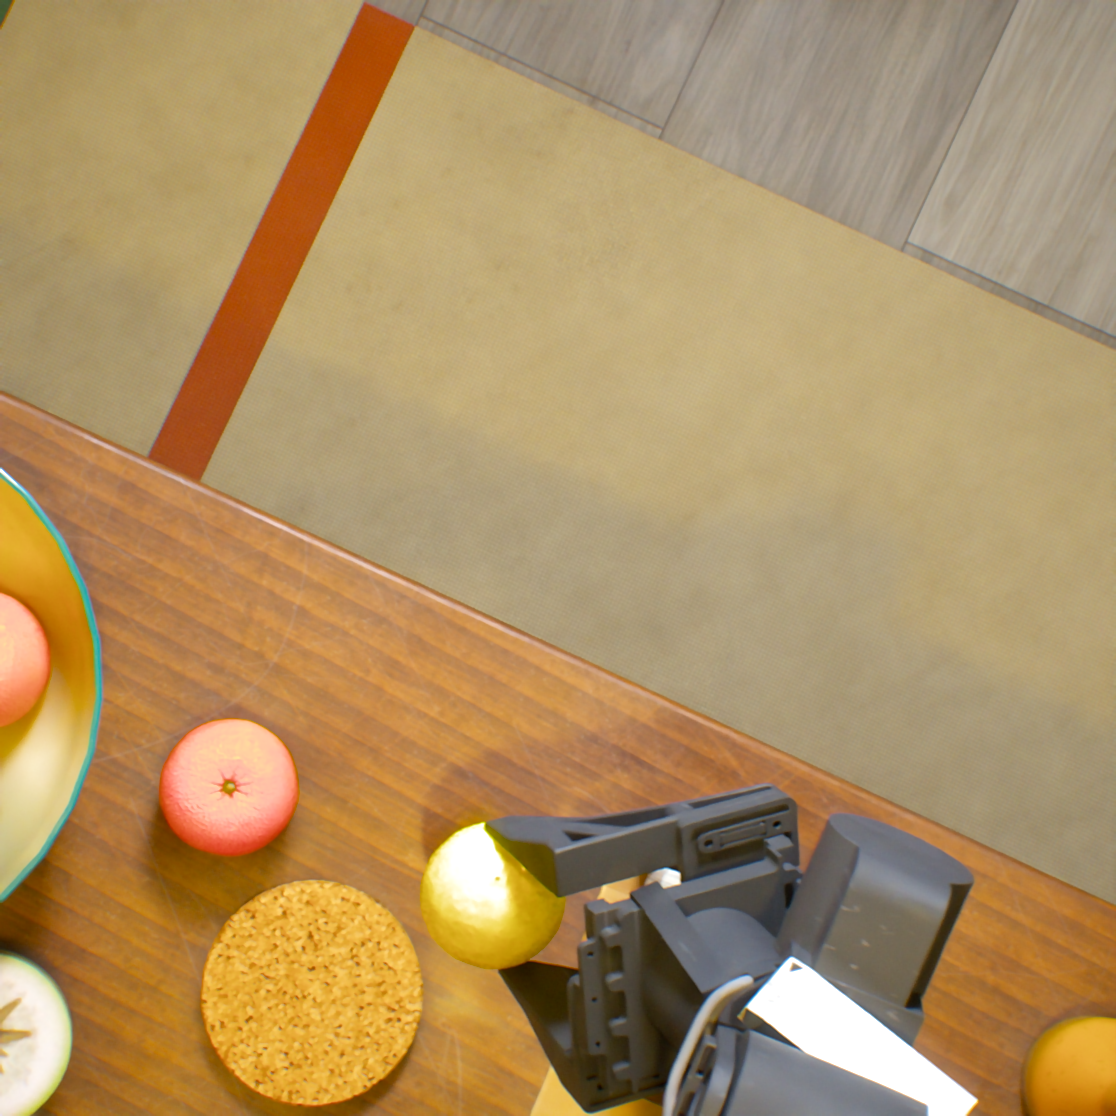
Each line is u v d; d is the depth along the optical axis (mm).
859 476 2206
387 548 2189
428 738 1437
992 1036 1439
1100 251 2228
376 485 2191
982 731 2198
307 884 1420
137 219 2197
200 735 1392
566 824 1262
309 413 2193
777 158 2223
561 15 2223
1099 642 2205
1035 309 2223
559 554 2194
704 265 2212
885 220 2223
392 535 2190
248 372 2193
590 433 2200
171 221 2198
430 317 2201
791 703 2193
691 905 1206
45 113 2199
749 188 2217
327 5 2212
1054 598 2206
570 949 1434
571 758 1440
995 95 2232
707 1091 1062
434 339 2200
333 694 1437
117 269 2194
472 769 1437
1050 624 2205
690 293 2210
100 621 1435
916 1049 1437
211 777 1384
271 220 2201
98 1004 1423
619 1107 1429
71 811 1350
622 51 2223
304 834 1432
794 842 1237
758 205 2216
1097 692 2203
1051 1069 1387
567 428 2200
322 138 2206
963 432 2211
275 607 1439
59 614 1397
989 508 2209
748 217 2215
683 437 2203
